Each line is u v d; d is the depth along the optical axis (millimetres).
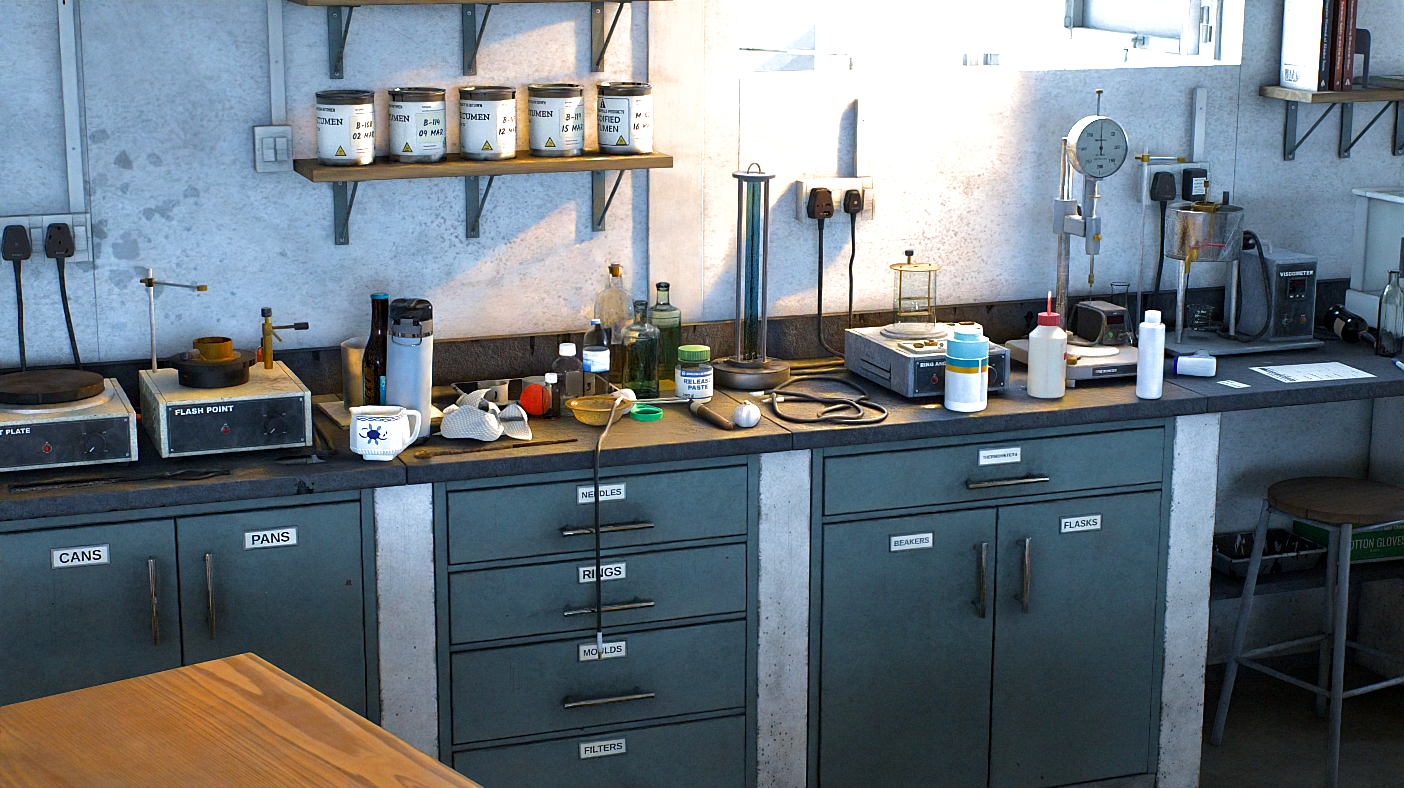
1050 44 6550
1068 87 4870
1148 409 4366
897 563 4271
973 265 4878
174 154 4232
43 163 4152
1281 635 5379
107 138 4183
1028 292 4940
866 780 4347
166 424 3851
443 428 4039
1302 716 5104
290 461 3883
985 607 4310
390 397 3967
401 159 4248
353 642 3920
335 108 4160
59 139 4153
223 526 3796
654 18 4500
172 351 4308
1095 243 4542
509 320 4533
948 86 4768
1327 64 4892
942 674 4357
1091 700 4493
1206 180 4793
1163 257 4978
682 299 4647
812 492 4180
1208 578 4536
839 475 4188
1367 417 5335
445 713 4013
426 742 4012
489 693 4031
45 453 3782
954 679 4369
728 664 4188
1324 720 5080
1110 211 4971
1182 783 4620
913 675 4335
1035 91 4843
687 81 4552
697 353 4301
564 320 4574
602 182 4534
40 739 2505
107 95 4167
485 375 4507
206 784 2381
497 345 4502
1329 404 5288
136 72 4177
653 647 4126
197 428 3869
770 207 4682
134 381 4263
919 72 4750
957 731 4397
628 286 4608
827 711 4284
